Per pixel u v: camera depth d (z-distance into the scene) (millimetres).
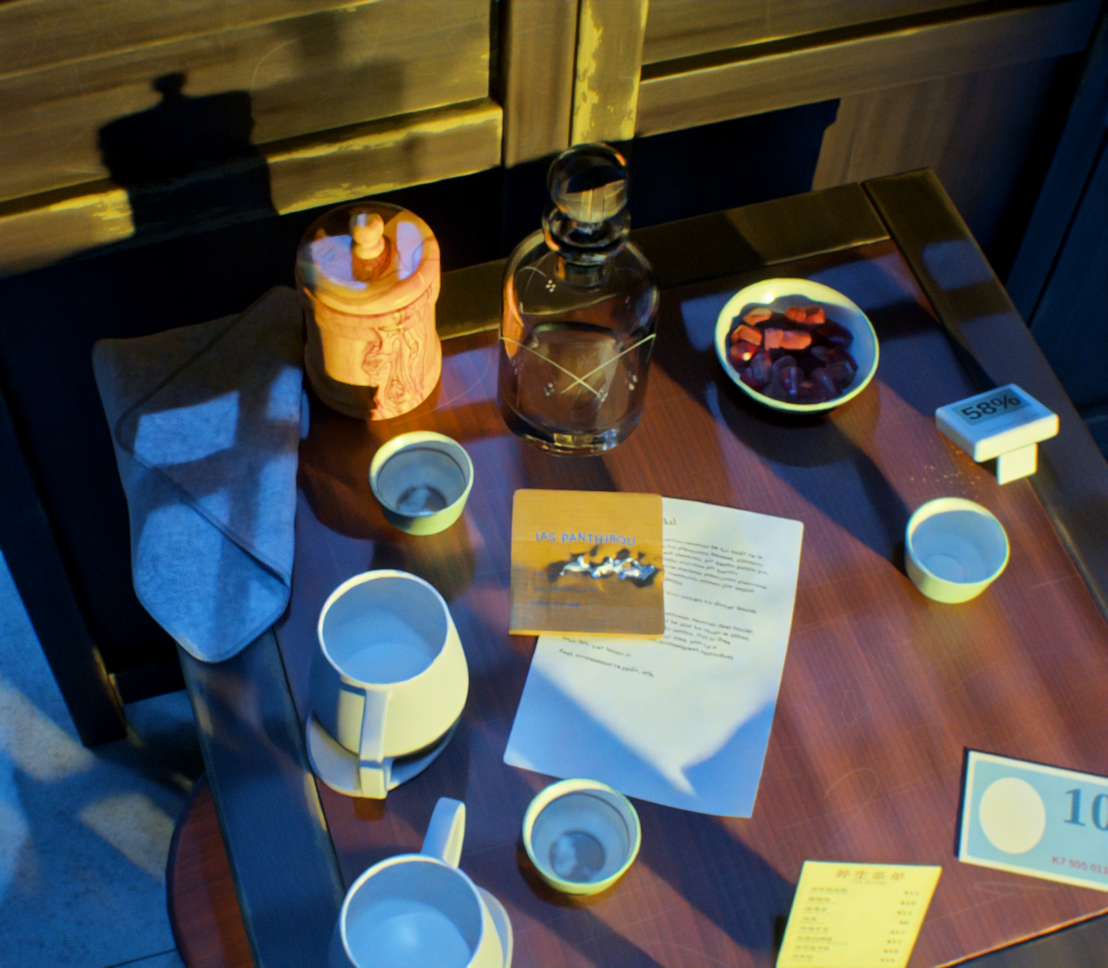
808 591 1076
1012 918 961
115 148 1171
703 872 976
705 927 958
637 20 1186
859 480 1121
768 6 1242
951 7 1297
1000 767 1010
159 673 1738
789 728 1025
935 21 1288
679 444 1135
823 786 1005
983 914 963
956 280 1213
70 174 1178
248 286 1328
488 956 867
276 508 1085
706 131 1336
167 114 1160
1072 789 1003
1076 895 968
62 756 1805
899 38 1286
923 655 1052
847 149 1404
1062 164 1469
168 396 1145
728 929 958
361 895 911
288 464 1103
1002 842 985
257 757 1011
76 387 1364
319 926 956
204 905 1252
